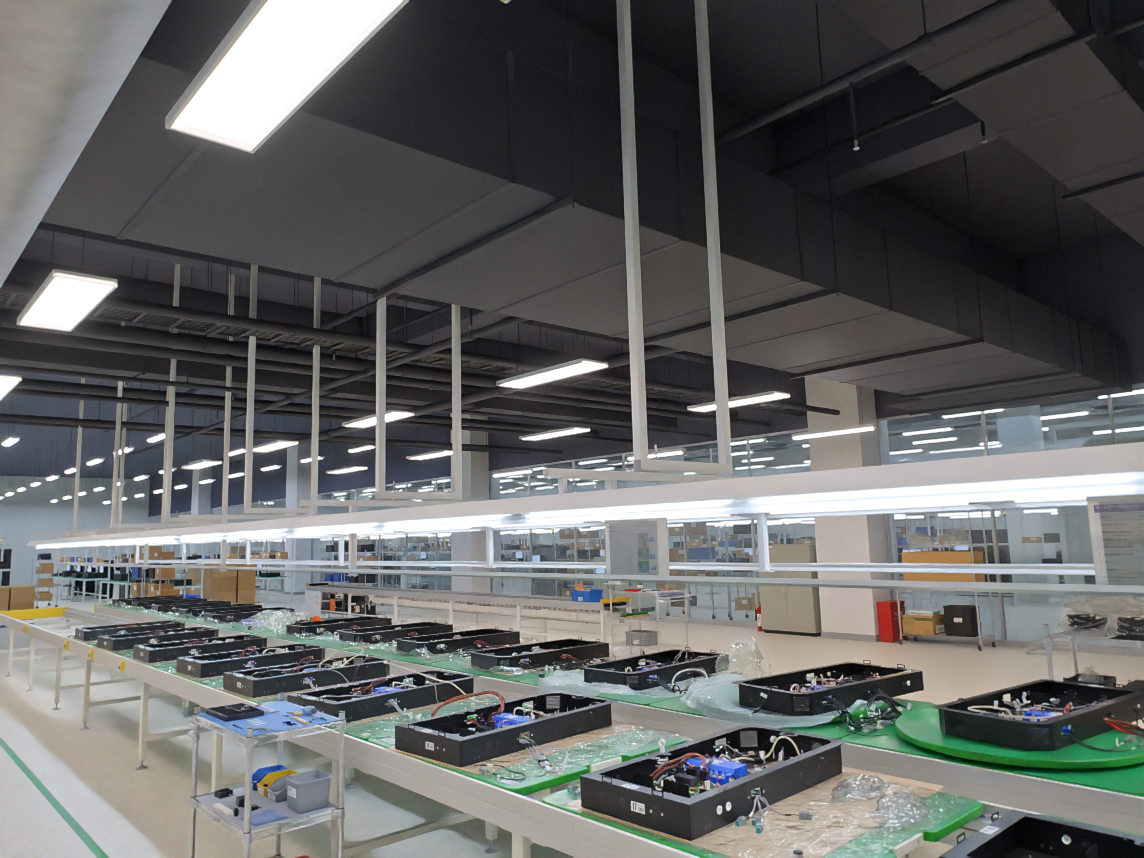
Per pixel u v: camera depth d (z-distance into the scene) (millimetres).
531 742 3400
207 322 6476
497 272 4984
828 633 12624
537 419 12515
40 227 8170
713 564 4621
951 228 10060
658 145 4485
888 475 2256
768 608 13483
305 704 4115
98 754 6734
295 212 3998
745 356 7571
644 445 3791
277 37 2350
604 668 5045
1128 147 5861
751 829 2399
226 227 4160
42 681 10629
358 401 10520
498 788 2894
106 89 93
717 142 4830
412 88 3421
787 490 2480
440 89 3520
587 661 5629
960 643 11663
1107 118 5430
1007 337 7661
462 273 4984
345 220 4114
